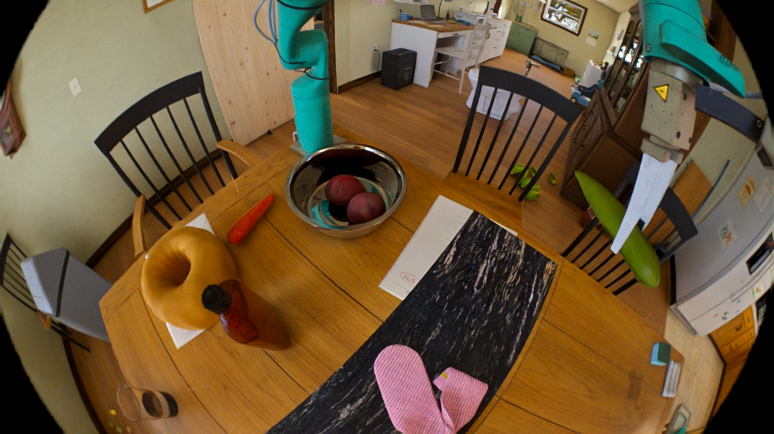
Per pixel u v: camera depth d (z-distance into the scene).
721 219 0.581
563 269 0.478
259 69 1.494
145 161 1.180
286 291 0.427
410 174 0.635
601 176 1.350
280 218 0.528
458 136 2.040
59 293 0.321
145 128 1.066
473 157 1.003
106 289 0.705
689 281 0.838
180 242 0.373
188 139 1.416
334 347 0.371
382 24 2.191
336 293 0.434
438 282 0.457
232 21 1.067
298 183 0.516
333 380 0.333
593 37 3.414
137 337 0.297
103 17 0.332
